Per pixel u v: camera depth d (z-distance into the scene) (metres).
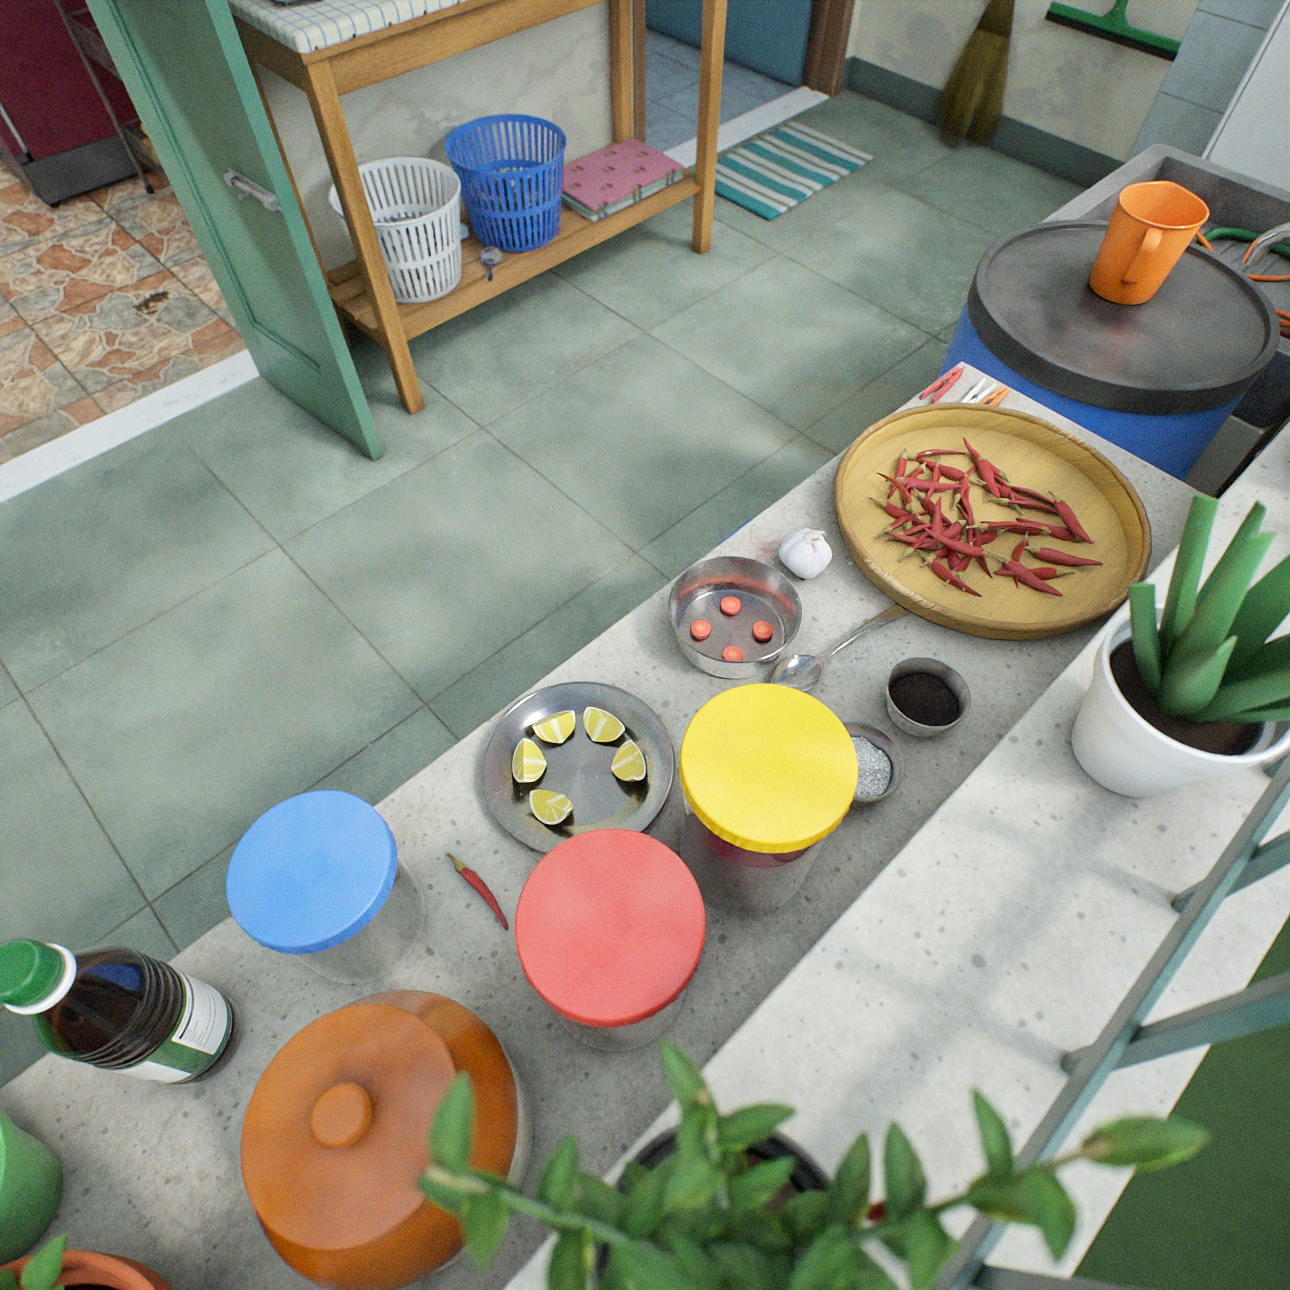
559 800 0.683
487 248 2.090
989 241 2.524
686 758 0.534
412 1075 0.423
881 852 0.674
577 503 1.904
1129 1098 0.388
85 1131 0.563
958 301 2.349
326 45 1.429
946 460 0.924
